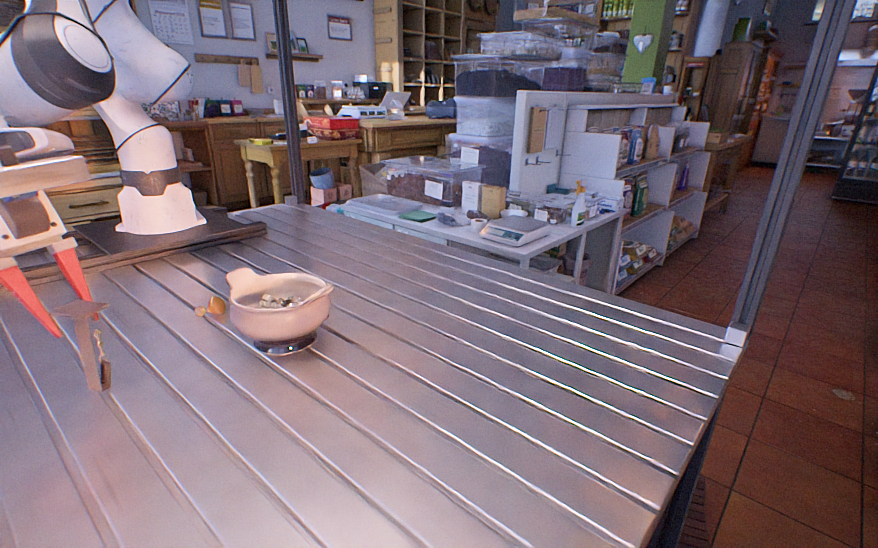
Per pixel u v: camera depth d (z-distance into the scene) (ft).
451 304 2.704
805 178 24.587
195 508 1.378
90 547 1.244
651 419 1.788
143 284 2.868
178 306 2.597
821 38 1.888
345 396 1.876
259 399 1.846
